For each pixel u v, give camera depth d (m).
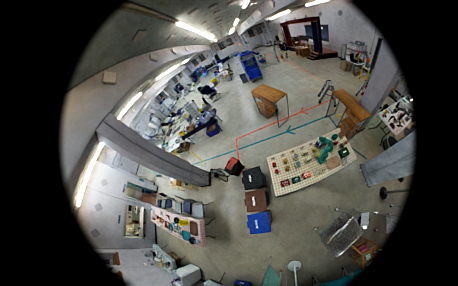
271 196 2.040
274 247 1.294
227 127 3.907
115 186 1.915
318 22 1.632
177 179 2.256
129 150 1.021
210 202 2.624
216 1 0.886
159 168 1.585
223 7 1.345
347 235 0.406
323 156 1.100
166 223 1.976
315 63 3.611
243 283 0.780
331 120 2.060
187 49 3.727
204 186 3.016
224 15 2.086
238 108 4.219
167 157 1.855
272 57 6.237
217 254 1.584
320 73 3.076
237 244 1.644
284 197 1.888
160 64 1.960
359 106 0.942
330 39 2.454
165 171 1.731
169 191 3.715
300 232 1.258
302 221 1.385
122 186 2.286
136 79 1.201
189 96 9.888
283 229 1.481
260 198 1.585
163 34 1.186
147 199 4.517
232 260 1.373
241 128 3.541
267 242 1.436
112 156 2.437
